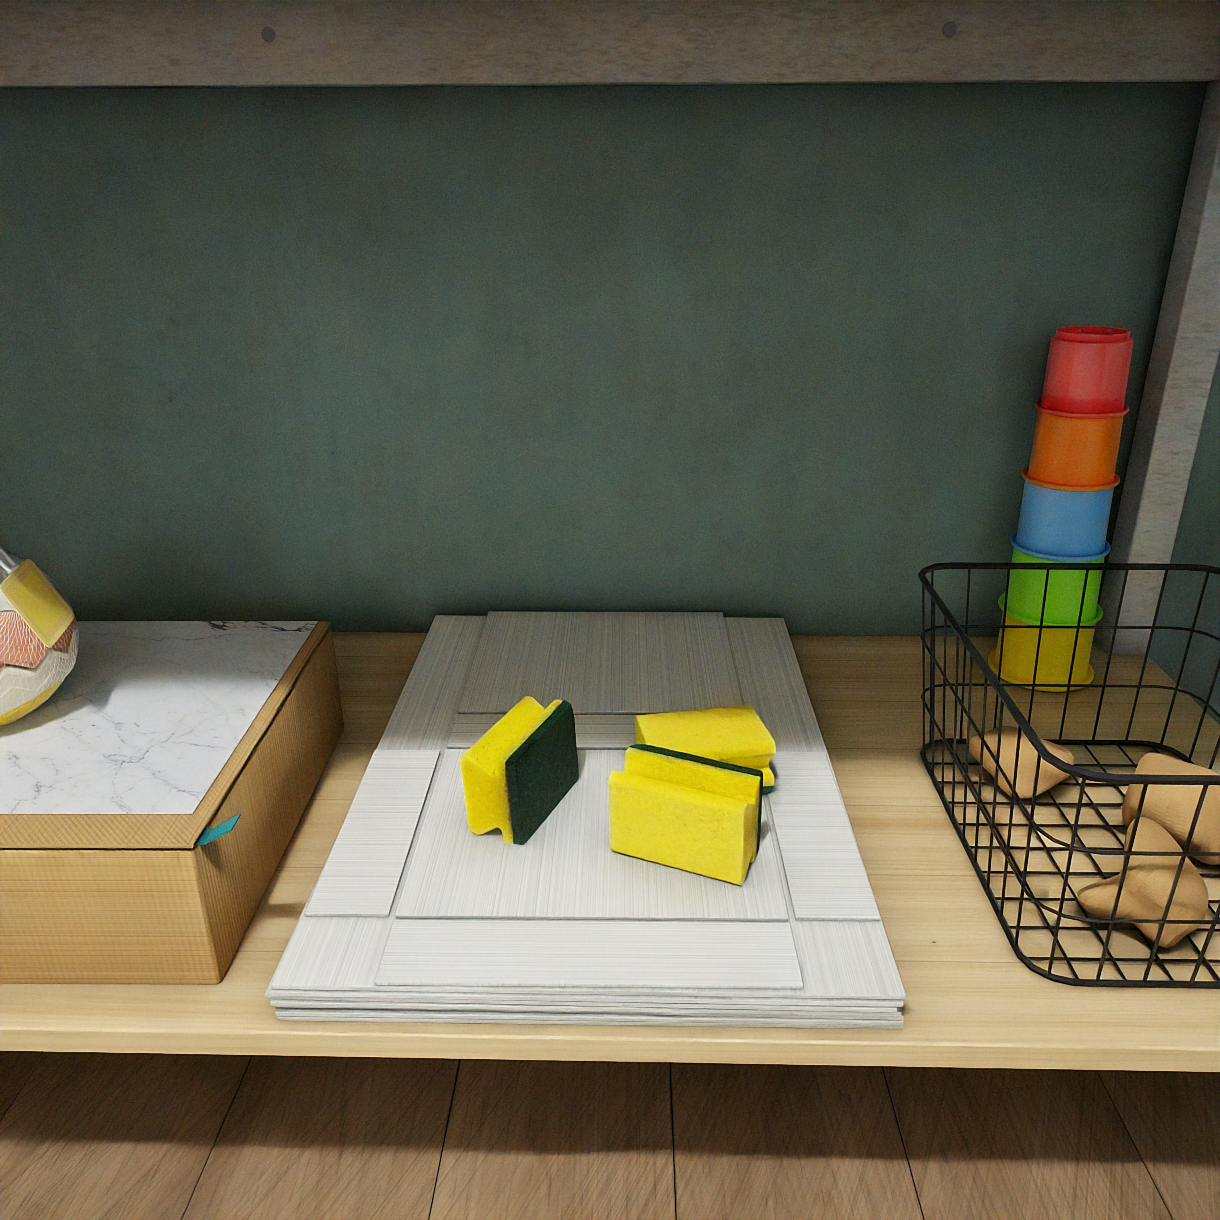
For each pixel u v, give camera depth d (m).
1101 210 0.976
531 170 0.974
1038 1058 0.616
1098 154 0.956
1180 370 0.976
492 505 1.111
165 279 1.024
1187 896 0.658
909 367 1.040
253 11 0.900
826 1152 0.796
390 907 0.684
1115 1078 0.858
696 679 0.983
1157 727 0.956
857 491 1.094
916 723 0.964
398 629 1.174
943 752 0.831
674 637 1.071
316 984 0.623
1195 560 1.116
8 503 1.124
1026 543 0.994
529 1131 0.814
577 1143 0.804
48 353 1.057
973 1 0.883
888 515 1.104
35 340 1.051
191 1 0.898
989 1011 0.637
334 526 1.126
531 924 0.667
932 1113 0.827
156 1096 0.845
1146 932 0.672
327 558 1.141
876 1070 0.867
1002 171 0.964
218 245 1.009
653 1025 0.626
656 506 1.107
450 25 0.901
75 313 1.039
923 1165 0.785
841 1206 0.754
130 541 1.139
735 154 0.964
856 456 1.079
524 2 0.892
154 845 0.615
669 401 1.060
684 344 1.036
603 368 1.048
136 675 0.818
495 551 1.133
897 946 0.690
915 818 0.825
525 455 1.088
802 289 1.012
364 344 1.045
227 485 1.110
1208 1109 0.830
